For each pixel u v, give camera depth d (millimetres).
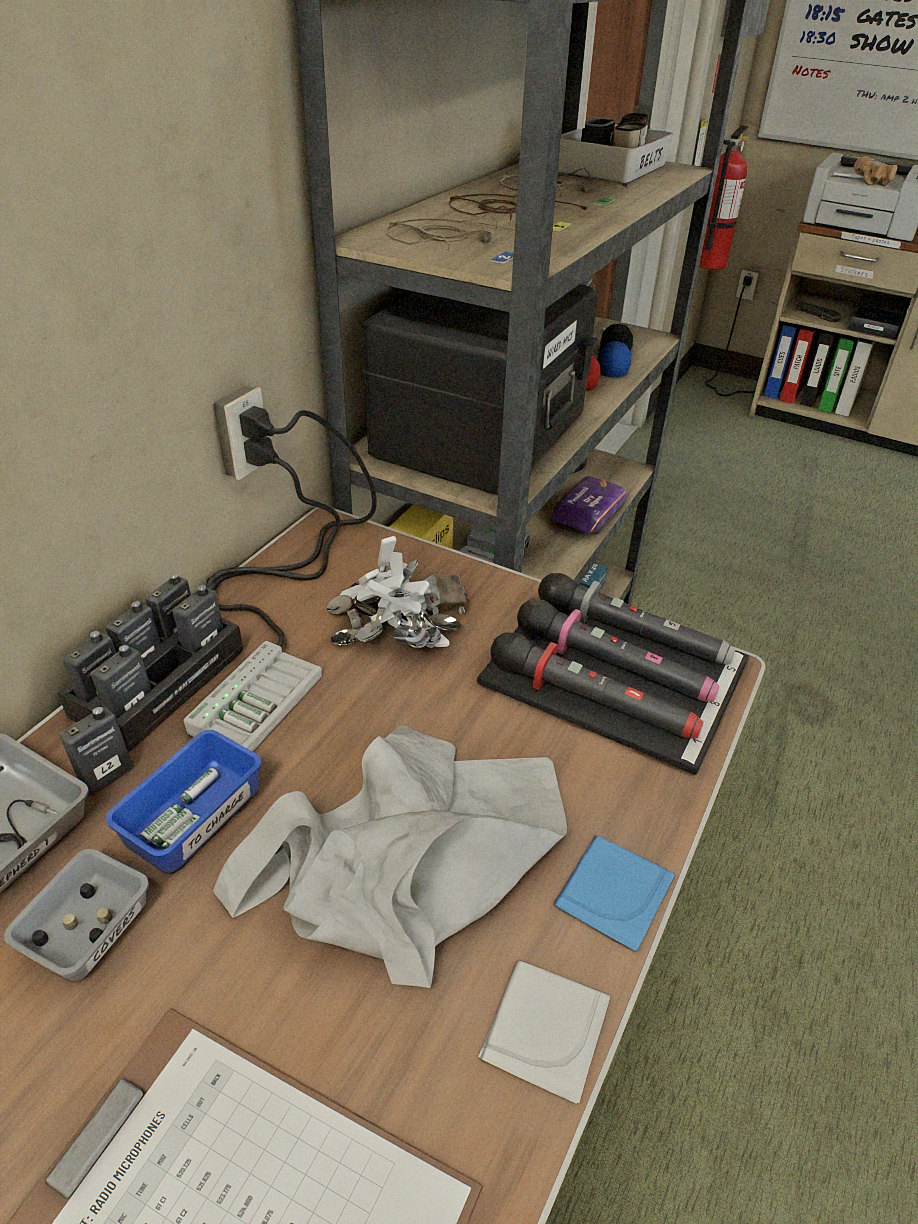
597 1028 742
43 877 847
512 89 1523
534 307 1055
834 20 2780
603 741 1014
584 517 1813
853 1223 1235
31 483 896
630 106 2596
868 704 2107
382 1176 647
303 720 1027
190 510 1138
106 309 906
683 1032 1461
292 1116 679
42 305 835
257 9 943
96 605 1041
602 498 1854
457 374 1211
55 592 976
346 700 1056
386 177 1275
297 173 1099
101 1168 643
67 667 955
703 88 2517
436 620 1144
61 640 1008
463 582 1250
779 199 3193
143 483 1044
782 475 2994
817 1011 1494
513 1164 660
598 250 1197
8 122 739
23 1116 673
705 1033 1460
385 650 1130
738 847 1766
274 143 1043
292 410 1266
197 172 951
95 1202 624
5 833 875
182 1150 656
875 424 3105
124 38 810
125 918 792
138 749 983
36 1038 723
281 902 835
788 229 3238
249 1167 648
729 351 3623
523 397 1139
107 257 884
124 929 799
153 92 862
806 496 2886
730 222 2933
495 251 1152
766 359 3188
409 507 1727
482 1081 709
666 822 924
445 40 1287
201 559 1194
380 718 1033
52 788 919
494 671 1087
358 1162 654
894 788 1898
